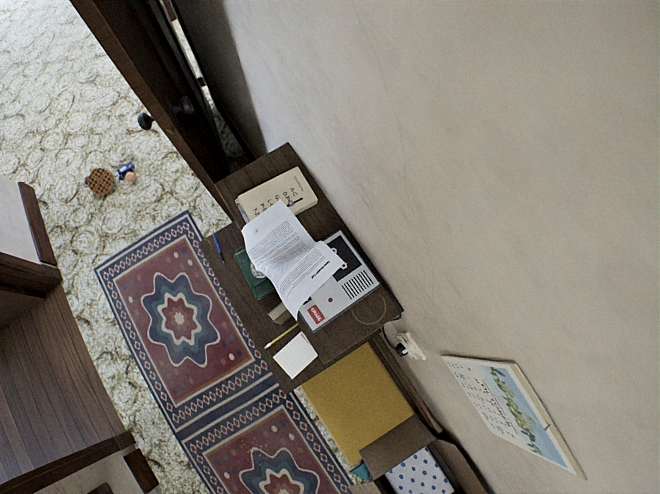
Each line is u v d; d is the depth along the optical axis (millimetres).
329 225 908
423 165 401
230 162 2141
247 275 1220
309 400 1395
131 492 1438
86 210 2055
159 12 1319
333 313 800
